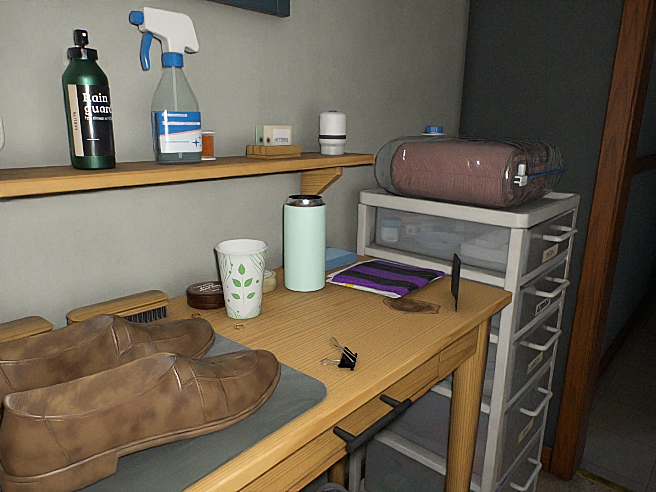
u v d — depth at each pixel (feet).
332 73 3.437
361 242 3.847
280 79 3.087
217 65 2.723
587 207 4.360
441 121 4.711
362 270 3.140
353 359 2.027
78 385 1.439
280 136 2.859
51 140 2.156
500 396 3.299
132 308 2.297
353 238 3.977
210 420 1.538
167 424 1.448
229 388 1.593
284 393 1.772
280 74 3.080
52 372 1.598
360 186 3.922
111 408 1.325
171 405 1.450
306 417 1.660
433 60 4.405
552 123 4.424
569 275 4.565
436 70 4.474
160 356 1.572
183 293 2.826
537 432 4.242
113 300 2.345
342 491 3.849
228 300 2.438
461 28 4.678
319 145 3.470
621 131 4.043
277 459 1.526
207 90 2.704
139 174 2.063
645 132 6.312
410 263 3.592
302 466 1.798
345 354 1.997
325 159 2.934
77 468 1.278
